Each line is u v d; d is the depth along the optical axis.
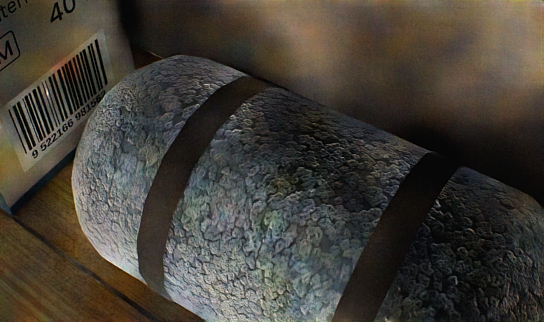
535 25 0.495
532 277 0.393
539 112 0.544
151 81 0.491
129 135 0.470
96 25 0.636
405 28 0.575
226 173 0.442
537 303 0.392
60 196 0.661
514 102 0.554
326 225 0.414
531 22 0.495
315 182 0.427
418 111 0.630
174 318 0.571
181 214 0.448
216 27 0.731
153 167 0.459
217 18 0.720
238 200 0.434
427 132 0.641
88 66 0.652
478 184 0.434
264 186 0.433
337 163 0.435
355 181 0.425
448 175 0.434
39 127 0.627
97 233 0.498
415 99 0.622
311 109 0.482
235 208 0.434
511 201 0.423
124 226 0.474
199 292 0.462
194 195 0.446
